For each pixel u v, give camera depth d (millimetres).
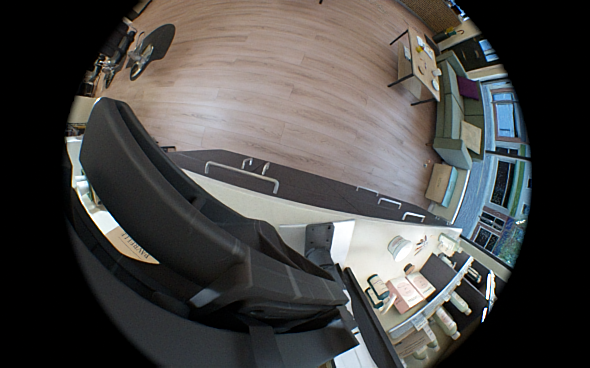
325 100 1039
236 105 975
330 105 1052
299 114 1049
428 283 367
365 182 1245
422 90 1065
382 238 353
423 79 635
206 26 648
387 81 1024
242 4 607
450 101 727
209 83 884
